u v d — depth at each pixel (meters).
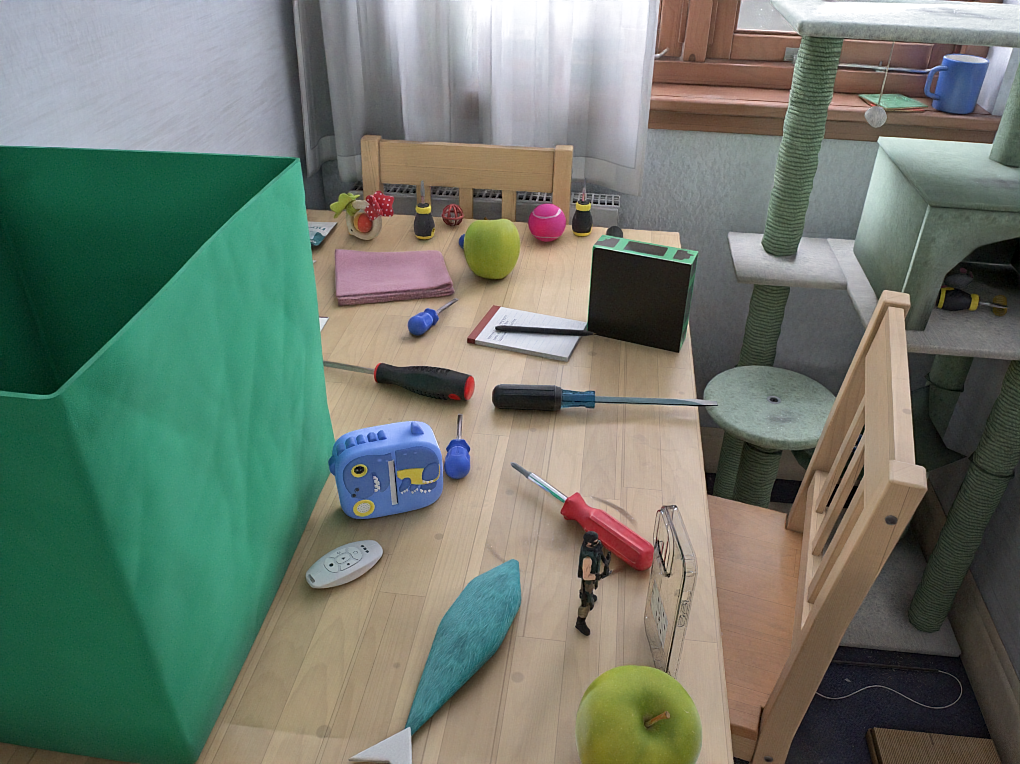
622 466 0.926
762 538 1.241
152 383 0.513
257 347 0.677
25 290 0.848
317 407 0.849
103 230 0.802
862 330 1.812
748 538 1.240
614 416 1.008
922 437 1.574
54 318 0.866
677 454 0.946
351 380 1.066
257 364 0.679
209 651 0.620
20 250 0.824
